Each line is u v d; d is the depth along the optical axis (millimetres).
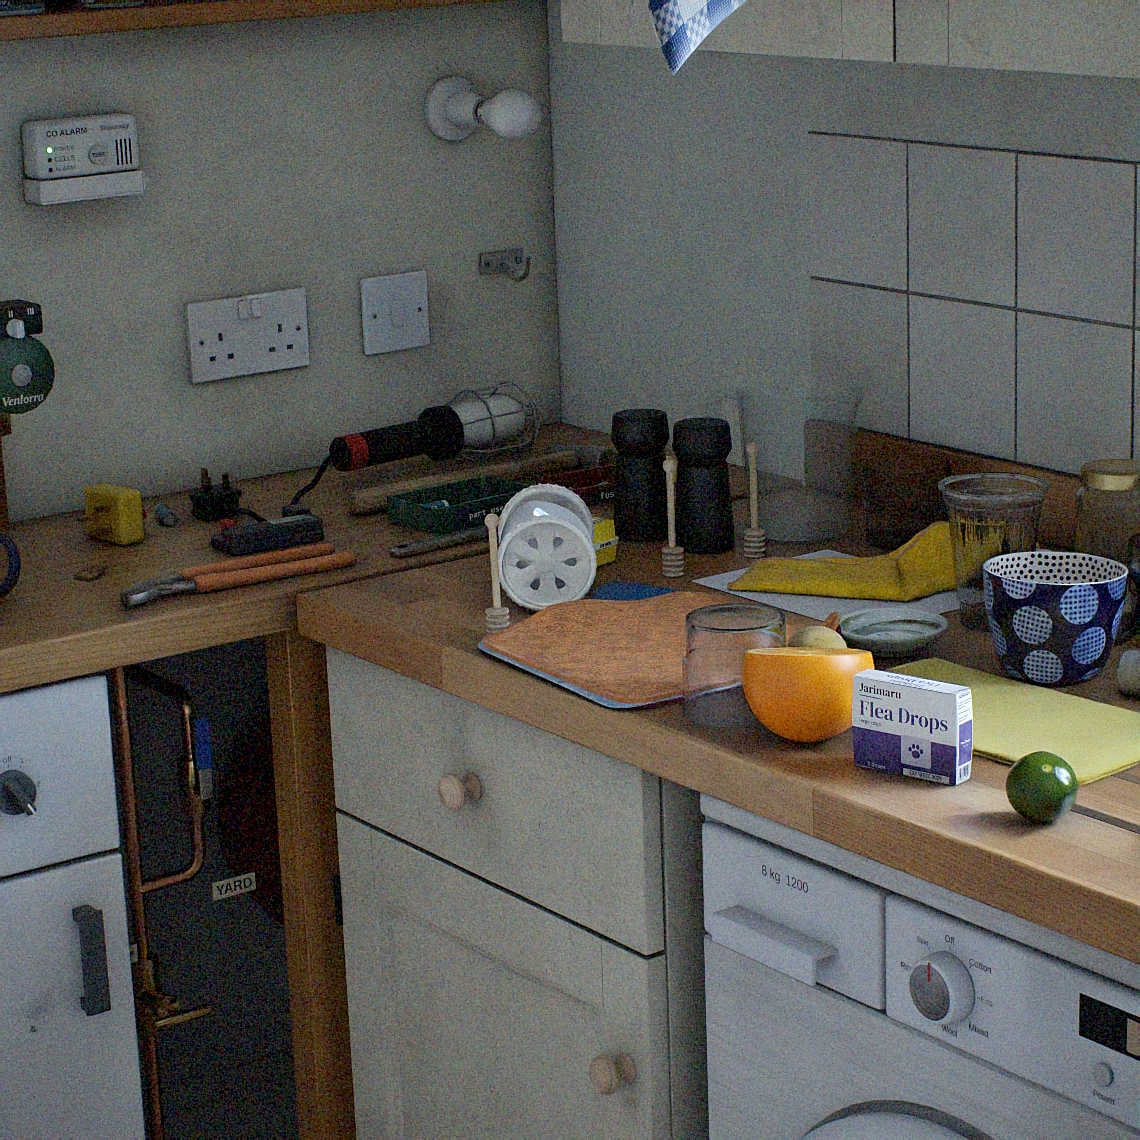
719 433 2636
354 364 3101
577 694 2238
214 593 2583
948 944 1998
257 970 3392
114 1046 2586
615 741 2193
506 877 2402
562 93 3172
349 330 3089
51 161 2791
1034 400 2639
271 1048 3426
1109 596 2182
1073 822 1910
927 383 2755
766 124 2893
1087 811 1930
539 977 2389
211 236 2963
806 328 2901
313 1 2903
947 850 1895
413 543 2705
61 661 2461
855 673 2057
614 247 3145
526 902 2385
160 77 2892
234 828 3151
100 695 2508
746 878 2180
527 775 2345
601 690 2215
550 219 3224
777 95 2871
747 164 2930
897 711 2007
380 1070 2649
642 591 2523
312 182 3025
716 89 2949
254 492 2983
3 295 2833
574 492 2846
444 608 2504
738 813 2177
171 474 2988
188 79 2912
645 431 2684
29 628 2488
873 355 2812
